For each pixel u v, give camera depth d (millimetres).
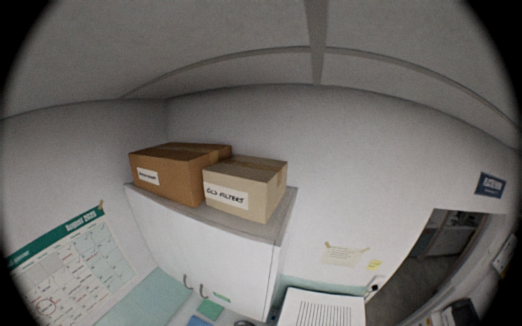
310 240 650
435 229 1514
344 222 564
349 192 523
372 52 156
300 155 553
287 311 589
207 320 826
